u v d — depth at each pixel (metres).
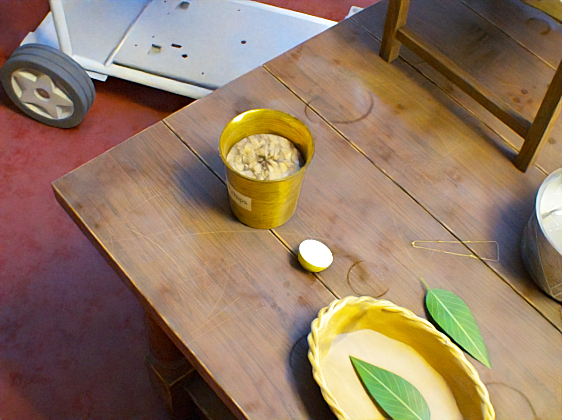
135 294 0.958
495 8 1.260
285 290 0.938
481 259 0.978
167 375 1.433
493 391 0.873
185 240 0.973
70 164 2.038
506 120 1.036
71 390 1.681
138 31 2.091
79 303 1.805
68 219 1.938
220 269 0.952
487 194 1.036
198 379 1.479
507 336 0.915
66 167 2.032
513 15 1.252
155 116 2.147
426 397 0.861
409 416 0.839
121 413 1.657
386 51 1.157
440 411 0.852
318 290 0.940
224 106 1.105
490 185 1.044
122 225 0.982
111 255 0.956
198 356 0.884
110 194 1.009
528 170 1.058
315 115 1.102
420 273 0.960
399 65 1.169
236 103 1.109
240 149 0.950
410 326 0.878
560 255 0.884
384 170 1.051
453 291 0.948
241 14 2.147
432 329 0.859
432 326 0.864
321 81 1.142
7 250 1.878
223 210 1.002
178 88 1.989
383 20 1.227
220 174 1.035
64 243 1.897
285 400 0.858
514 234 1.000
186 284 0.937
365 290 0.943
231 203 0.983
